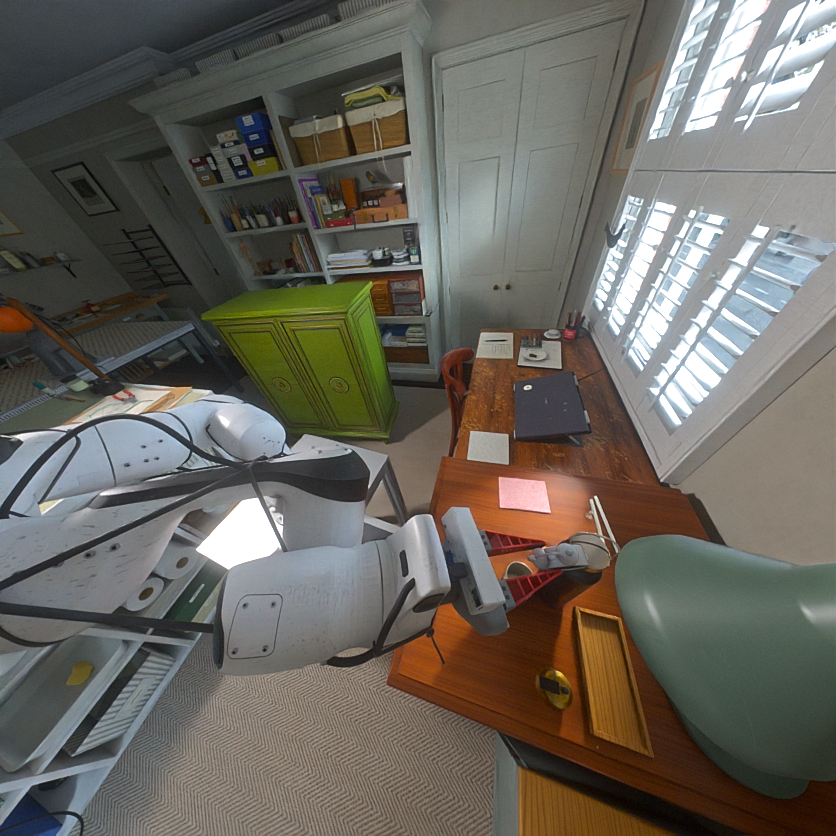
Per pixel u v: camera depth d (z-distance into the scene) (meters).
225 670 0.180
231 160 1.815
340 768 0.902
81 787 0.920
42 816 0.793
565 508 0.706
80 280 2.853
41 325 1.211
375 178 1.793
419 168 1.573
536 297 2.128
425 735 0.934
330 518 0.270
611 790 0.592
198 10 1.409
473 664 0.502
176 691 1.101
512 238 1.893
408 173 1.597
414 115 1.424
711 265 0.688
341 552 0.238
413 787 0.856
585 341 1.484
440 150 1.656
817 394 0.472
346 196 1.919
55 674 0.957
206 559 1.224
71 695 0.907
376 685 1.043
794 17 0.554
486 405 1.176
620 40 1.243
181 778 0.927
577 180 1.604
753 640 0.147
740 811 0.366
